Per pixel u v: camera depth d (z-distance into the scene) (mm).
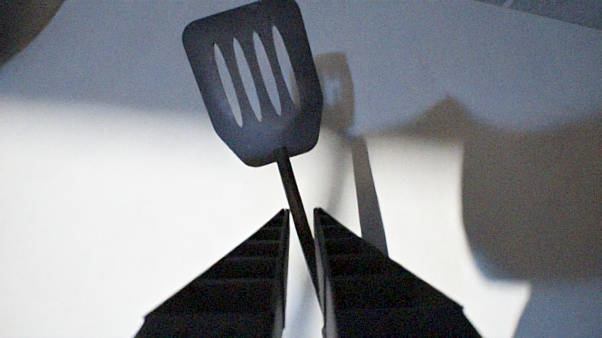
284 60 347
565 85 342
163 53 348
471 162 297
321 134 306
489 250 261
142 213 268
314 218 136
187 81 331
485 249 261
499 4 491
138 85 328
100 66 338
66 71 334
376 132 309
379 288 82
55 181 278
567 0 452
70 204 269
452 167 294
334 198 278
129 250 254
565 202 281
